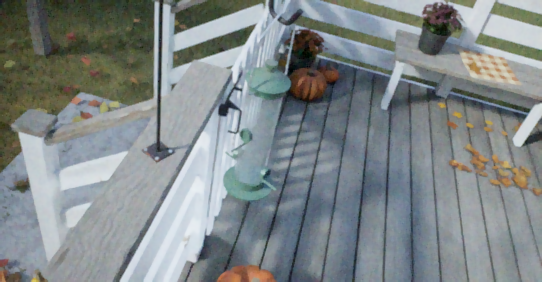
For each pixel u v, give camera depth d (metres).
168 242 1.638
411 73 3.642
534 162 3.274
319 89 3.187
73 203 2.860
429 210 2.699
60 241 2.222
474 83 3.602
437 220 2.653
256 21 2.797
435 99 3.637
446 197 2.812
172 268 1.832
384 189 2.753
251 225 2.355
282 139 2.904
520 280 2.461
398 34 3.331
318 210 2.524
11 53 3.837
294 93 3.227
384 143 3.085
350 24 3.484
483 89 3.620
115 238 1.018
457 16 3.311
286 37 3.605
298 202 2.537
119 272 0.964
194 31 2.910
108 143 3.295
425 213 2.674
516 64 3.360
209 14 4.985
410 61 3.087
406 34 3.358
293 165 2.748
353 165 2.858
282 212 2.461
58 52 3.987
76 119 3.348
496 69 3.232
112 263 0.972
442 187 2.873
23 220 2.703
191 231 1.980
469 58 3.274
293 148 2.861
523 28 3.283
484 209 2.801
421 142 3.179
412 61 3.085
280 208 2.479
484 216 2.759
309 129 3.034
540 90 3.132
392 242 2.462
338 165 2.829
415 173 2.921
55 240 2.218
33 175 1.953
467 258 2.484
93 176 1.938
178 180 1.543
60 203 2.116
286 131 2.970
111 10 4.652
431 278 2.337
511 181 3.060
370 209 2.608
